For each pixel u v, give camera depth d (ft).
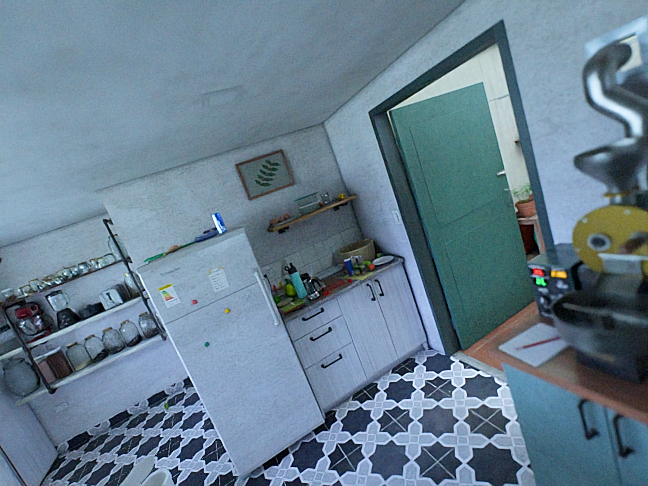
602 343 2.654
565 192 4.238
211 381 6.370
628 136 3.042
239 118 5.890
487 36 4.317
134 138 4.897
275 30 3.311
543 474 4.088
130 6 2.266
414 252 7.866
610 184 2.865
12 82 2.598
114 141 4.712
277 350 6.872
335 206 9.567
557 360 3.294
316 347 7.605
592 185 3.930
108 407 11.231
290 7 3.004
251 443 6.733
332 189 9.585
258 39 3.363
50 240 10.417
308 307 7.351
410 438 6.433
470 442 5.891
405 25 4.458
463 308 8.276
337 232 9.705
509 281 8.898
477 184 8.290
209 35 2.966
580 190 4.070
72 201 7.480
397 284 8.436
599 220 3.003
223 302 6.399
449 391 7.246
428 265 7.964
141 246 7.702
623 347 2.576
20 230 8.559
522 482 4.955
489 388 6.921
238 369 6.567
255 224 8.738
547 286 3.819
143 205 7.684
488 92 9.002
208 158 8.207
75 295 10.734
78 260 10.728
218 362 6.407
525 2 3.792
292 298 8.198
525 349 3.580
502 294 8.811
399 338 8.530
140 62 2.984
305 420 7.190
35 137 3.677
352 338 7.975
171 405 11.191
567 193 4.221
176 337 6.090
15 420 9.553
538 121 4.186
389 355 8.427
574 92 3.718
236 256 6.462
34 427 10.154
